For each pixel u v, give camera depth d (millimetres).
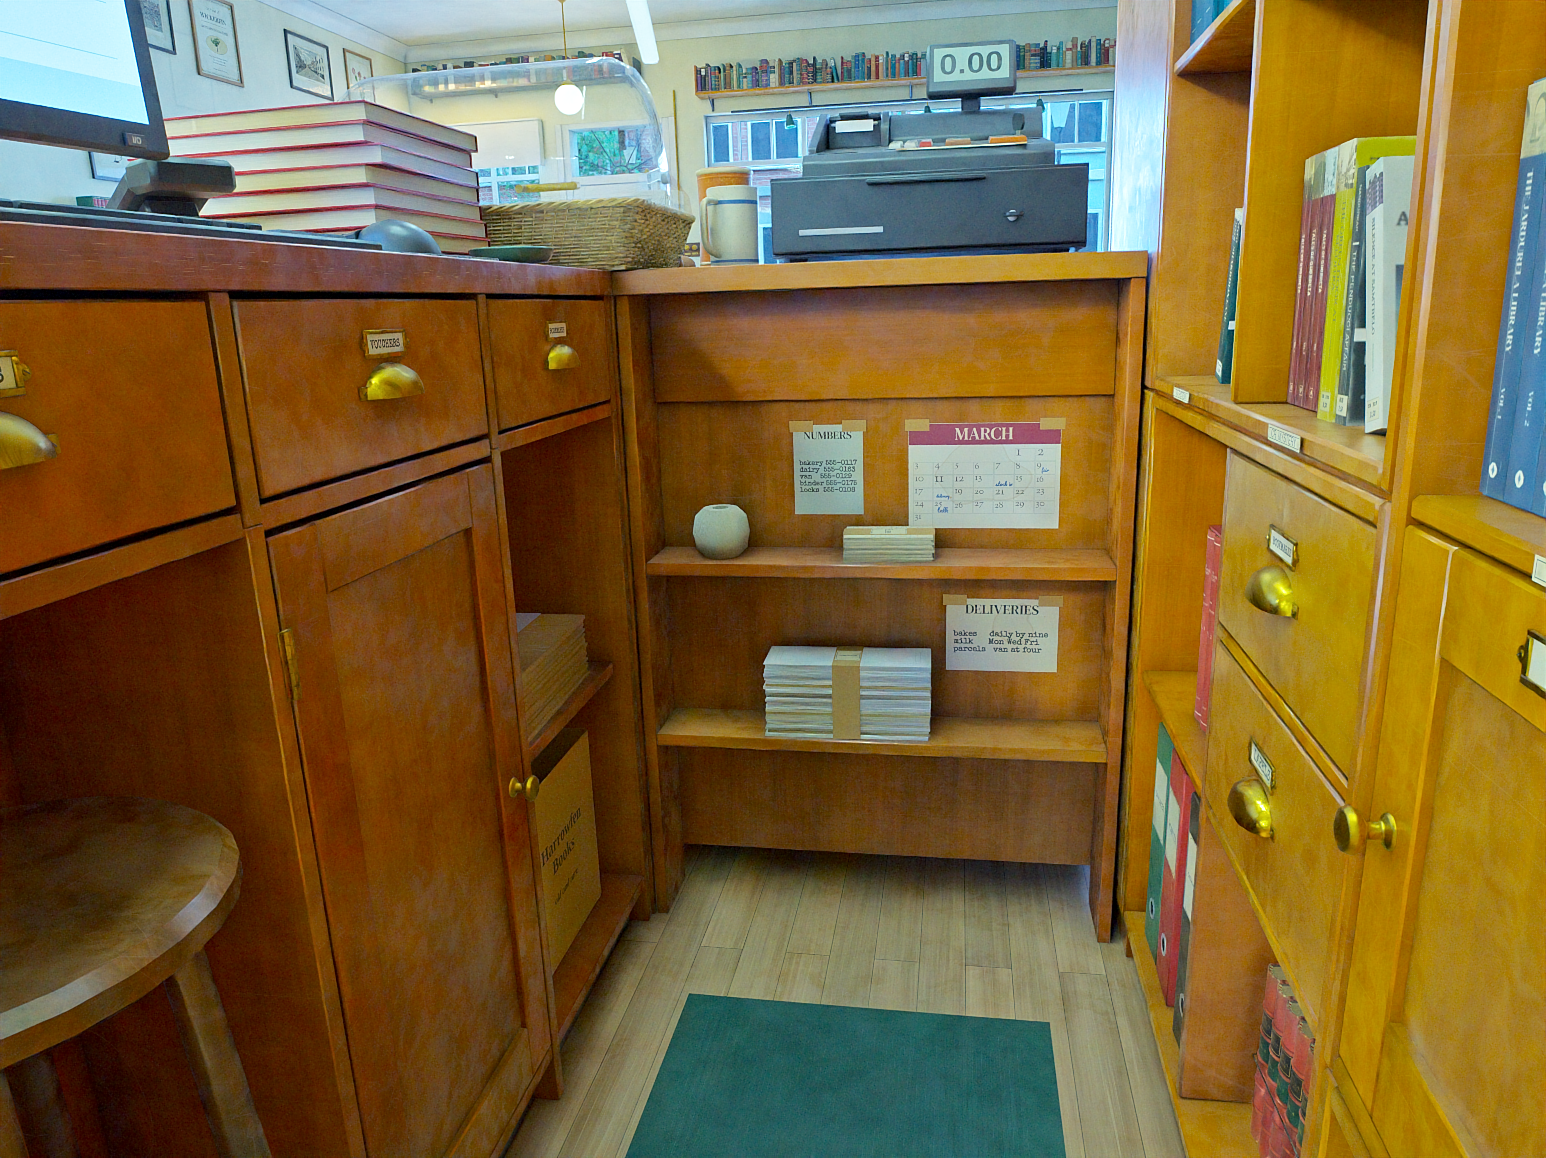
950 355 1418
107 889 570
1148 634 1315
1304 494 709
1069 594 1484
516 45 10039
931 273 1300
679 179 10123
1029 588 1491
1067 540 1465
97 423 552
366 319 808
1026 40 9302
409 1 8693
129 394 574
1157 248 1220
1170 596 1298
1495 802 462
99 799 680
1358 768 602
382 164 1072
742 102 9847
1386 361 664
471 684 1010
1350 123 827
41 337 516
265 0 8157
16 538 504
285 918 747
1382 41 809
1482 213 504
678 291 1359
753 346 1461
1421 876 534
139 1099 820
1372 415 678
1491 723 467
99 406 553
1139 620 1330
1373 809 580
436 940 943
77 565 543
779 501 1522
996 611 1507
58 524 528
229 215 1101
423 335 895
